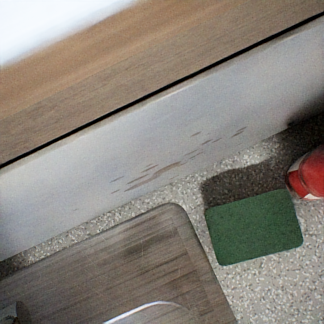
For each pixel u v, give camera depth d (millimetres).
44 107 176
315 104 463
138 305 553
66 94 173
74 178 301
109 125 222
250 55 216
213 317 542
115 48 68
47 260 569
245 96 290
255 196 522
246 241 518
